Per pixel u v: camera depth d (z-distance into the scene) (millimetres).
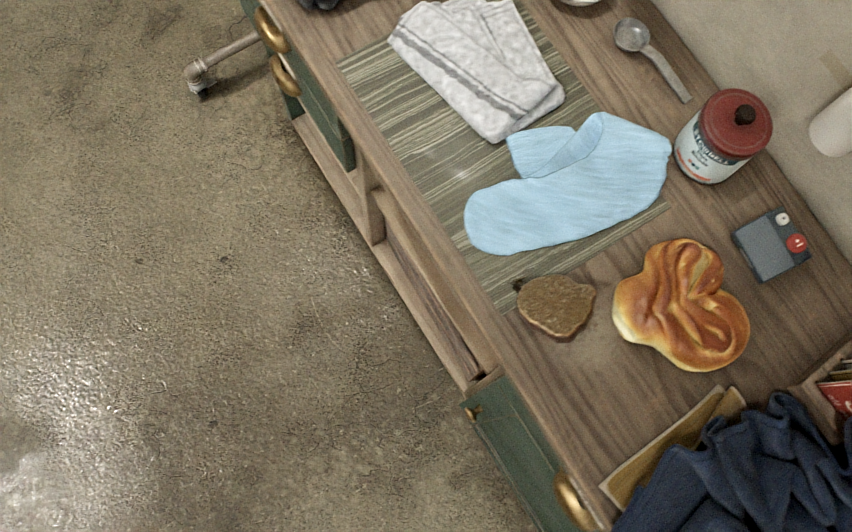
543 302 755
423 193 814
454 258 800
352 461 1535
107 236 1623
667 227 821
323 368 1578
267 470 1521
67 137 1675
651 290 757
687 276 761
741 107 736
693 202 830
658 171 821
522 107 806
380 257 1550
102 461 1508
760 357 790
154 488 1501
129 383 1549
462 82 818
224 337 1583
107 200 1643
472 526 1515
